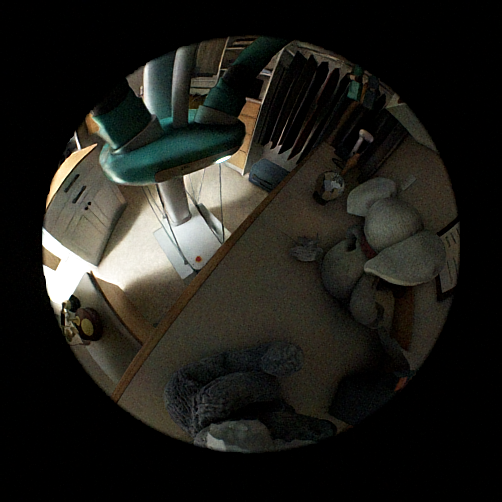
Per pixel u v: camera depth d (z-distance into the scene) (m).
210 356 0.127
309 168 0.420
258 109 0.905
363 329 0.203
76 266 0.641
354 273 0.157
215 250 0.920
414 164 0.329
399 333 0.180
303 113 0.819
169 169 0.256
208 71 0.680
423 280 0.052
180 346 0.135
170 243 0.918
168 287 0.918
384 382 0.070
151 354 0.116
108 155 0.178
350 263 0.165
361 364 0.163
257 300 0.190
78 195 0.415
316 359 0.163
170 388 0.074
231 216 1.344
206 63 0.552
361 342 0.188
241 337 0.161
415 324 0.154
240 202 1.454
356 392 0.094
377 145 0.799
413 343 0.124
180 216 0.874
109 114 0.091
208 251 0.904
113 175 0.201
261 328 0.173
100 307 0.367
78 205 0.453
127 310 0.579
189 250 0.872
